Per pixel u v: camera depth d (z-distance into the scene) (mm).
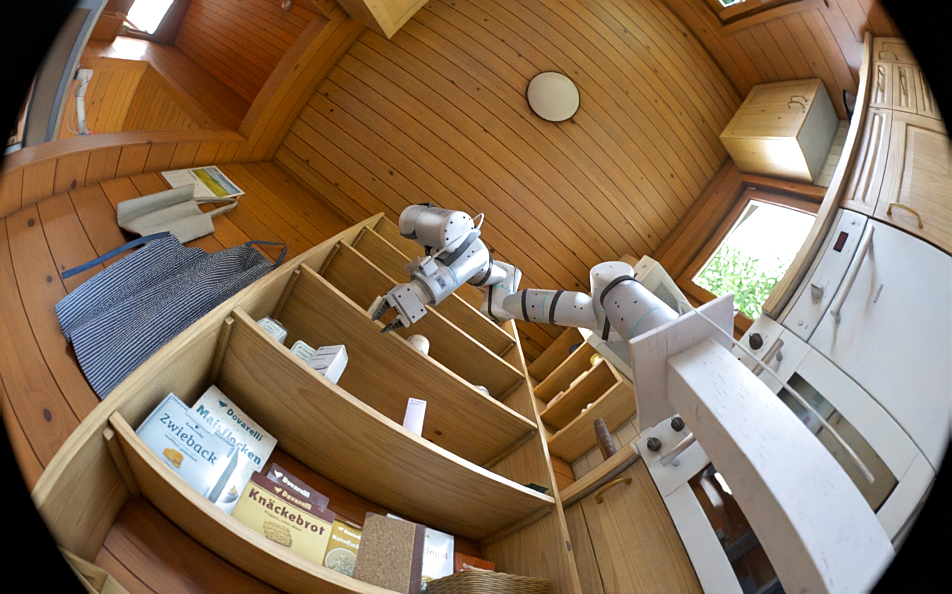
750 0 762
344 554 431
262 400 551
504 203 1984
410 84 1687
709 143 1812
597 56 1622
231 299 485
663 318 538
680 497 502
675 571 380
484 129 1814
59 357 189
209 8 1558
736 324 1211
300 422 571
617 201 1986
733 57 1339
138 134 606
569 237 2071
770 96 1175
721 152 1831
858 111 334
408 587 352
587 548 601
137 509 207
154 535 201
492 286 1058
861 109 317
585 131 1819
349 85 1660
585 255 2118
